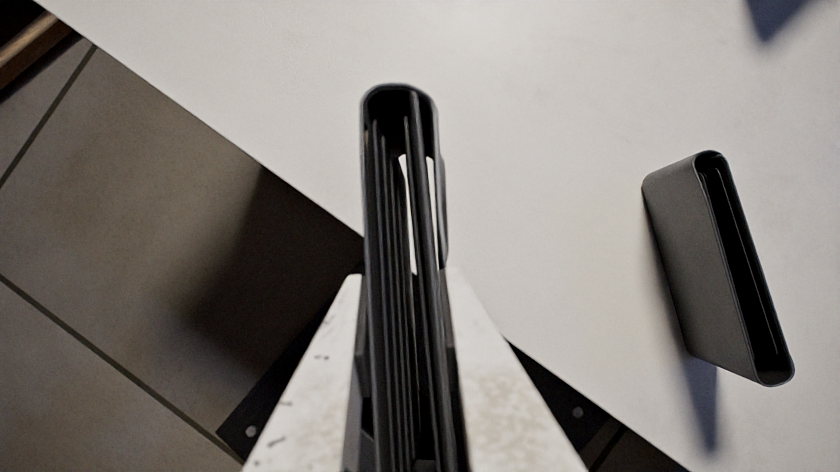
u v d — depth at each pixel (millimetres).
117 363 1119
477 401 112
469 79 372
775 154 359
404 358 171
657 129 364
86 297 1124
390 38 376
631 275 363
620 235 364
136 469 1111
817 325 356
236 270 1106
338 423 110
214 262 1109
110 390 1118
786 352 277
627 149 365
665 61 364
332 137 377
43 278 1130
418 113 142
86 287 1124
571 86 368
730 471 357
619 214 365
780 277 358
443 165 170
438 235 161
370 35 377
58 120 1134
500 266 369
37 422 1126
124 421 1115
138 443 1112
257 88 381
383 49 376
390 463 145
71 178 1130
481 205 370
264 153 380
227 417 1090
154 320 1114
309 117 379
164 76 385
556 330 366
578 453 1058
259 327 1101
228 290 1106
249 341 1101
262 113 381
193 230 1112
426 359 154
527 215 368
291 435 108
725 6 363
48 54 1138
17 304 1133
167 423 1109
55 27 1062
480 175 371
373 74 376
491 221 370
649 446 1050
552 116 368
